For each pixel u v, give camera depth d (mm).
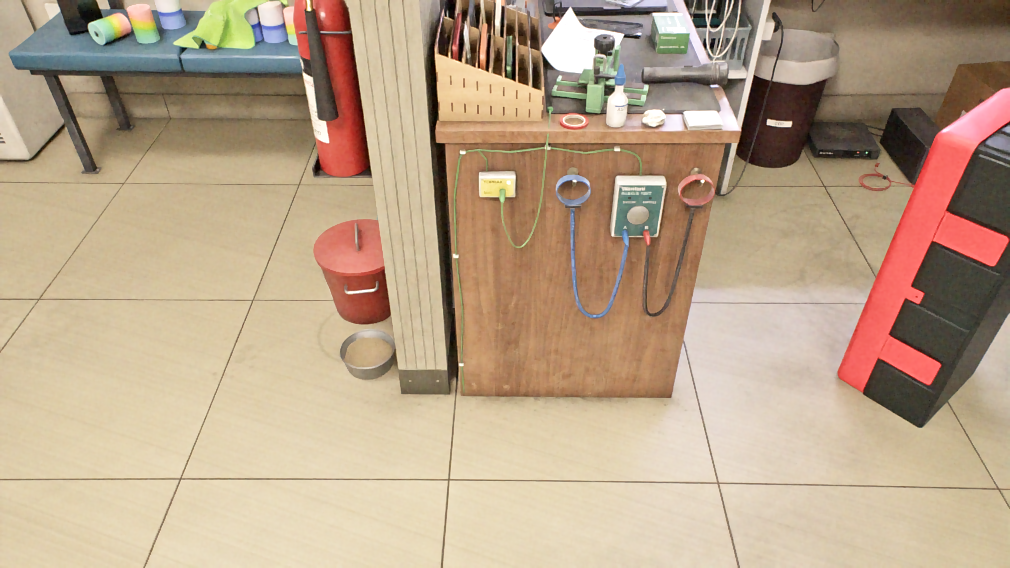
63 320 2108
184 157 2763
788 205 2512
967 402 1868
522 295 1665
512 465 1729
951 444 1773
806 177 2640
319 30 1350
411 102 1378
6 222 2461
